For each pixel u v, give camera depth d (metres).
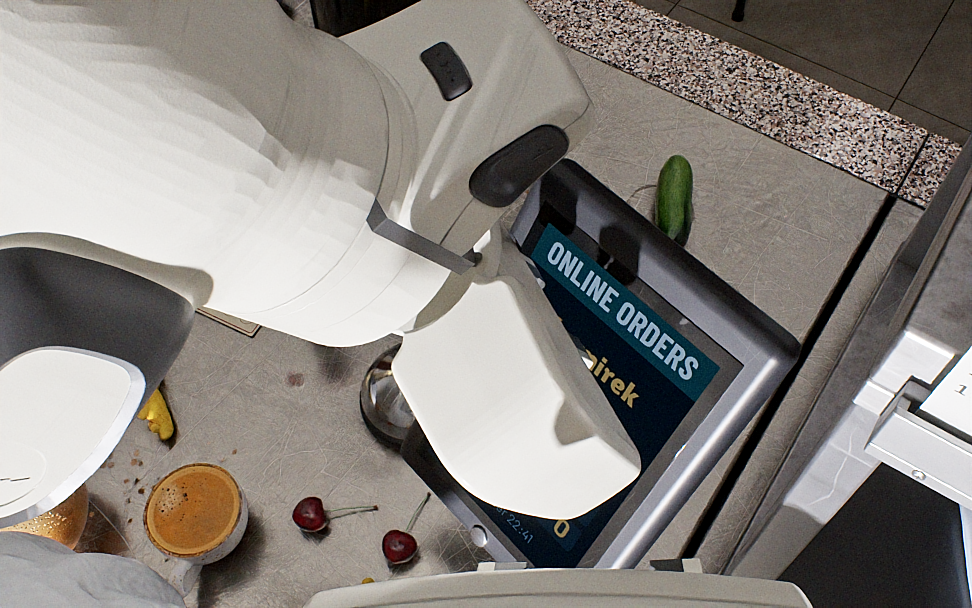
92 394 0.226
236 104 0.209
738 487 0.672
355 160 0.248
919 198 0.809
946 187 0.646
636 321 0.447
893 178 0.821
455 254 0.279
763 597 0.107
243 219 0.229
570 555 0.505
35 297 0.202
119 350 0.221
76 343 0.211
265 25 0.219
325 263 0.253
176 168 0.205
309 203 0.241
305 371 0.724
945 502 0.617
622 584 0.109
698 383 0.432
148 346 0.228
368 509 0.666
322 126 0.239
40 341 0.205
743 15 2.223
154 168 0.201
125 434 0.698
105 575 0.428
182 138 0.202
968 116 2.072
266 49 0.217
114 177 0.197
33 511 0.249
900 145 0.841
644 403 0.454
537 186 0.469
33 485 0.242
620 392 0.461
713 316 0.421
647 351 0.446
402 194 0.263
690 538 0.654
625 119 0.860
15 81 0.174
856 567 0.595
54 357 0.212
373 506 0.663
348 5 0.655
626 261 0.444
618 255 0.447
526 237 0.479
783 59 2.167
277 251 0.245
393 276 0.274
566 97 0.264
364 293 0.272
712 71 0.891
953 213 0.355
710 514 1.592
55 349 0.210
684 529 0.656
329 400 0.711
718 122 0.857
